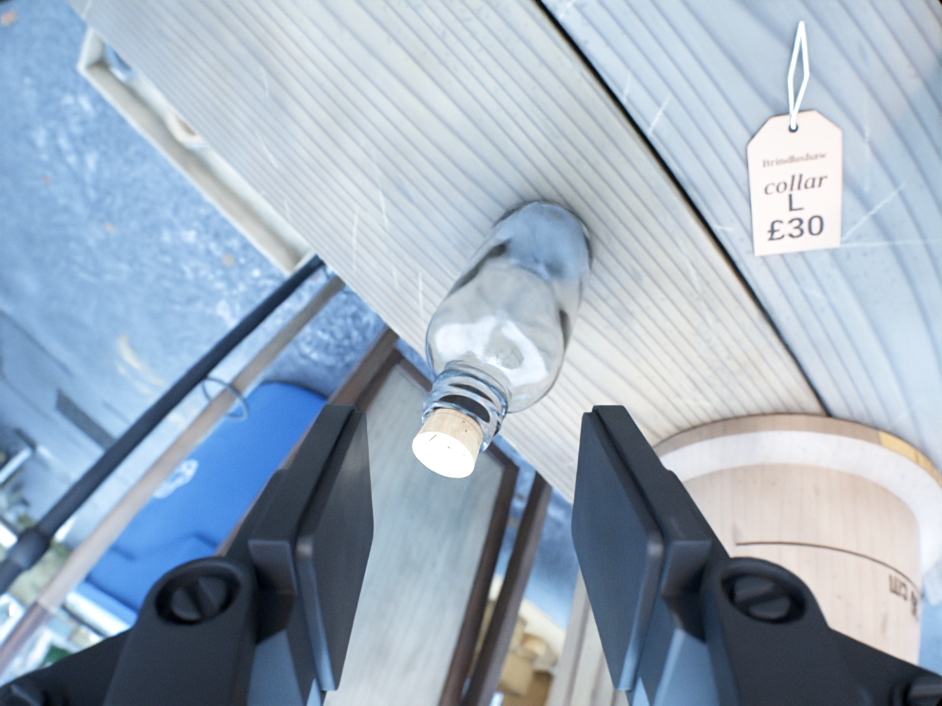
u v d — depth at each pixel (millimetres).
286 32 167
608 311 194
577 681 297
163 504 1352
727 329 181
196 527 1293
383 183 193
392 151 183
